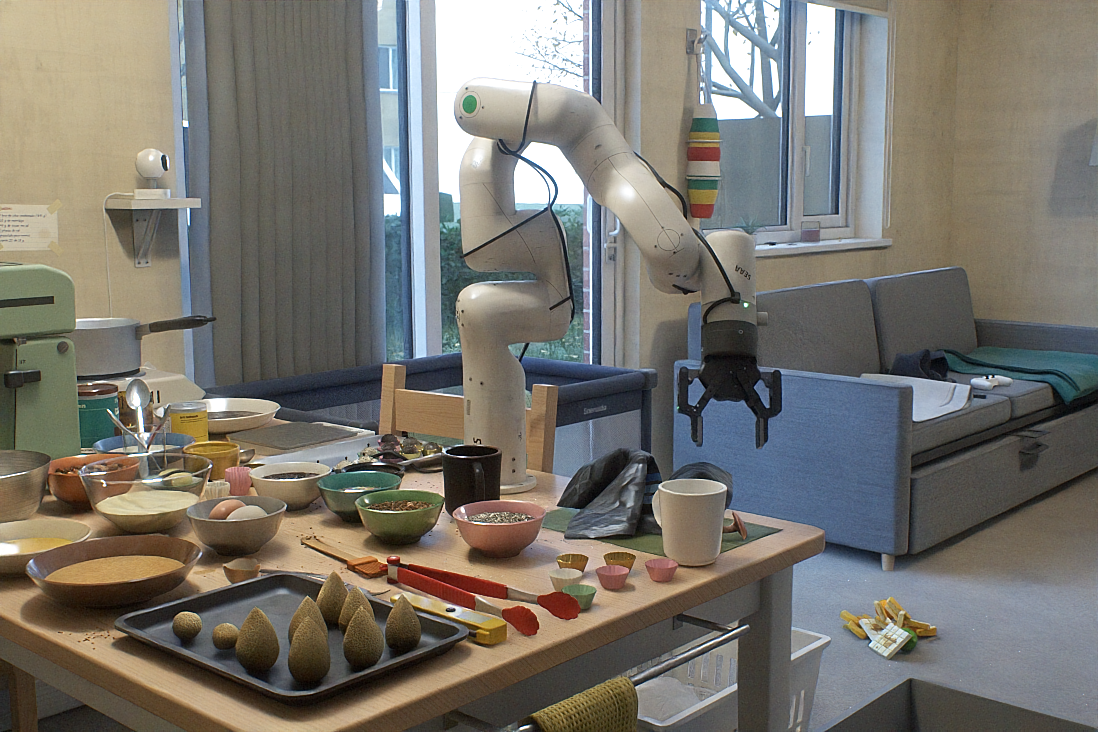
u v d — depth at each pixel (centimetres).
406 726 115.3
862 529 400.3
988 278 611.7
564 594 136.1
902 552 394.3
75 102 284.3
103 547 151.6
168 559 150.0
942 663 322.3
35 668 147.4
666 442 462.9
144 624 133.3
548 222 191.5
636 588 146.9
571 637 131.8
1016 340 551.4
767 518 176.9
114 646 129.3
